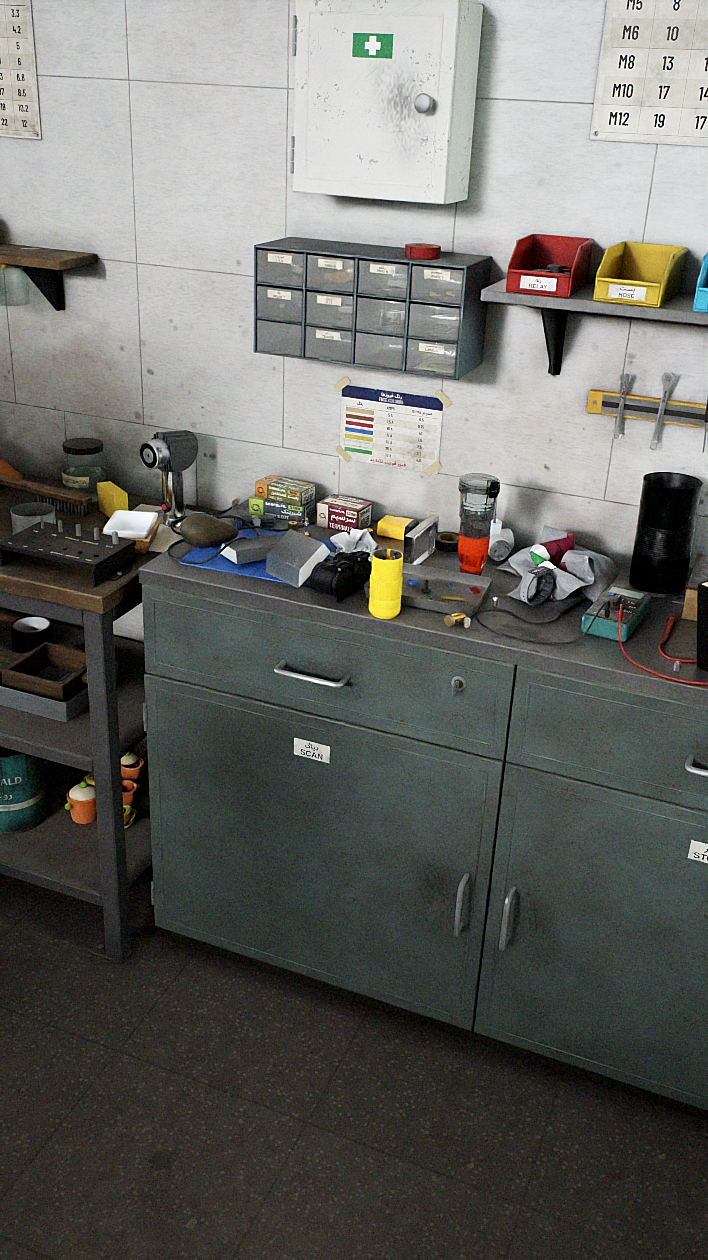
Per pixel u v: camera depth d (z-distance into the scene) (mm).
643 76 1798
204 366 2310
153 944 2440
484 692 1829
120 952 2373
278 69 2018
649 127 1823
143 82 2123
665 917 1862
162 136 2150
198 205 2177
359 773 1990
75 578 2061
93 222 2279
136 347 2354
